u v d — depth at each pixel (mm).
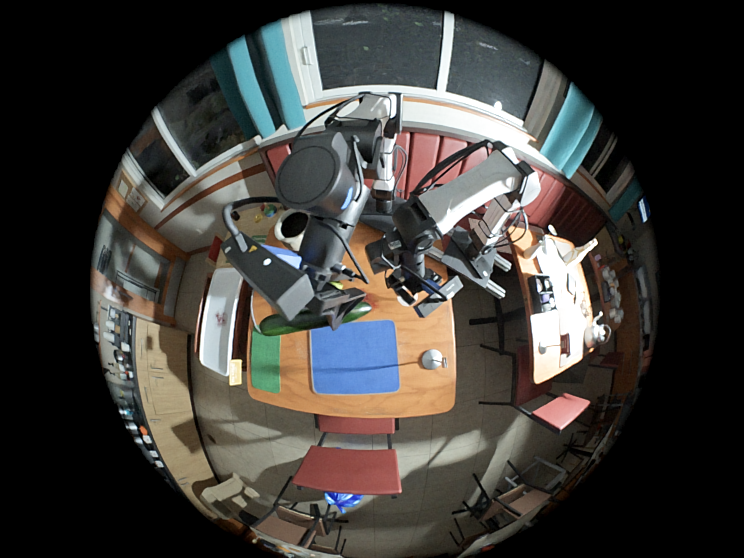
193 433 708
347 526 562
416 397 487
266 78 243
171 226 961
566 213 816
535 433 854
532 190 202
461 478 809
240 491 513
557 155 409
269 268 118
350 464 445
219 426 949
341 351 537
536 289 540
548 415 426
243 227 1036
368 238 665
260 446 938
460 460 895
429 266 624
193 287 1447
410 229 269
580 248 465
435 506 680
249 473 774
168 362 784
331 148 100
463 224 1039
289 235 651
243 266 118
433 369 511
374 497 785
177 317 1323
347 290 231
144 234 684
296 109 424
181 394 818
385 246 324
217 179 754
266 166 709
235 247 133
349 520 620
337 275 202
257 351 535
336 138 100
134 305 566
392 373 512
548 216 925
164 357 745
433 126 590
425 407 474
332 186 107
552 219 952
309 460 439
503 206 293
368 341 546
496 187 210
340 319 264
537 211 919
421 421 1058
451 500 694
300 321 260
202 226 1165
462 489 744
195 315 1335
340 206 141
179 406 712
